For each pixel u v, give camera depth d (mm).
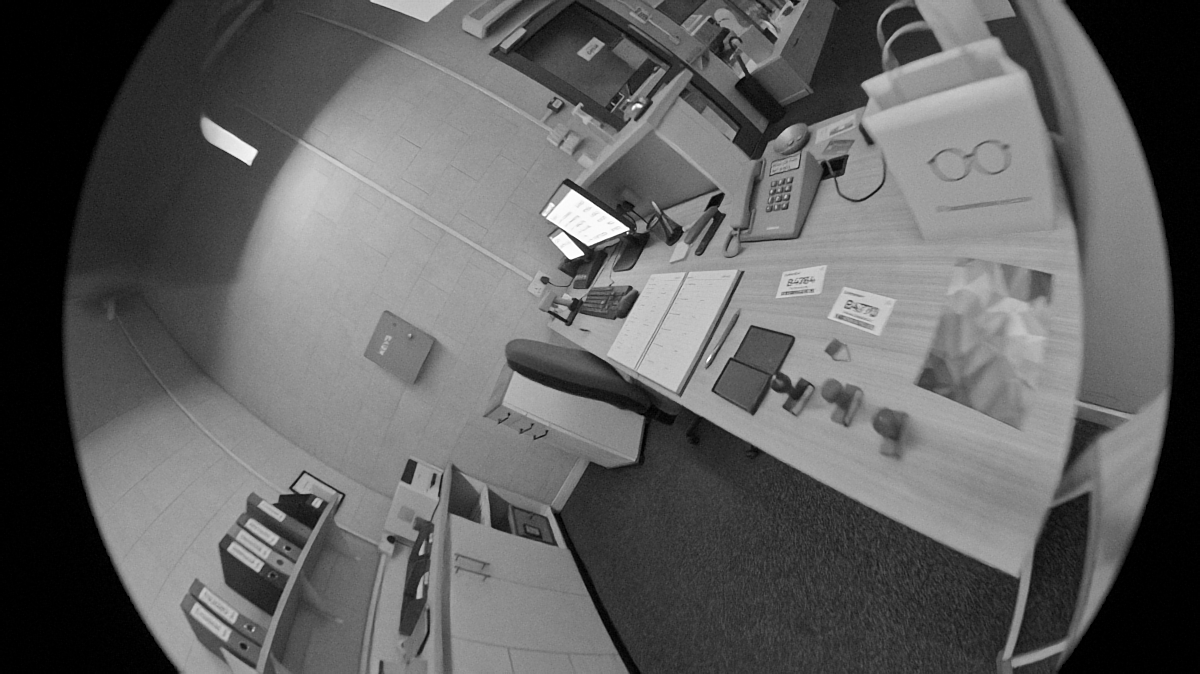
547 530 1985
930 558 513
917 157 256
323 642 583
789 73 2111
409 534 1526
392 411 1816
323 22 1118
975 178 212
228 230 1176
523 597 1180
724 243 811
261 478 1058
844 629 584
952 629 313
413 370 1771
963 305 271
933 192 277
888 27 1473
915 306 339
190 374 999
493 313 1999
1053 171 140
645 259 1251
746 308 649
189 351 1074
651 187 1258
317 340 1582
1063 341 131
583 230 1408
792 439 424
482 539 1445
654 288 1024
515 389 1583
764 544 1008
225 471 853
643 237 1362
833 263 502
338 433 1676
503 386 1594
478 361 1996
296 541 829
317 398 1605
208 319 1163
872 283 417
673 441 1744
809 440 400
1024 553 93
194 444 740
